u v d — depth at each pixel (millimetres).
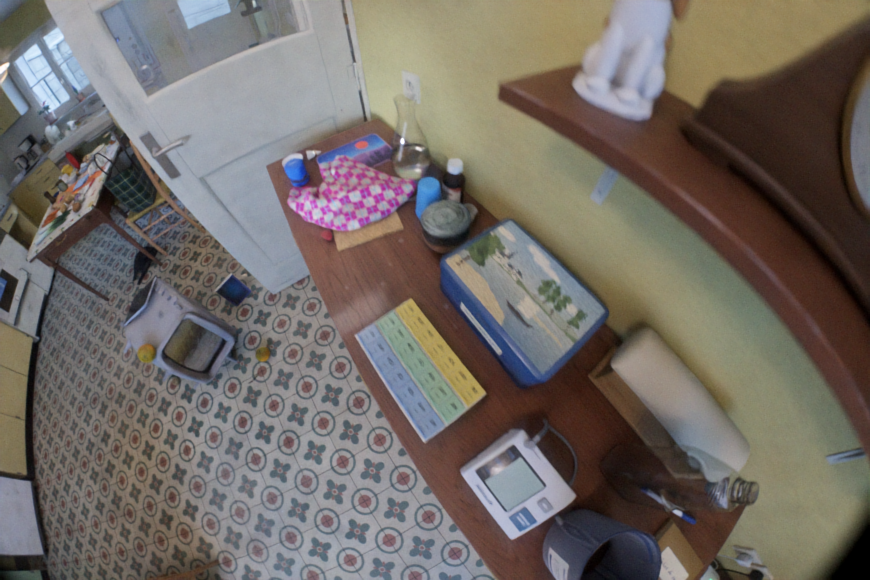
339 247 624
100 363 1236
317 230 664
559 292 423
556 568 216
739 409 254
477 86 496
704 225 125
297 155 840
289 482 958
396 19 581
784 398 180
